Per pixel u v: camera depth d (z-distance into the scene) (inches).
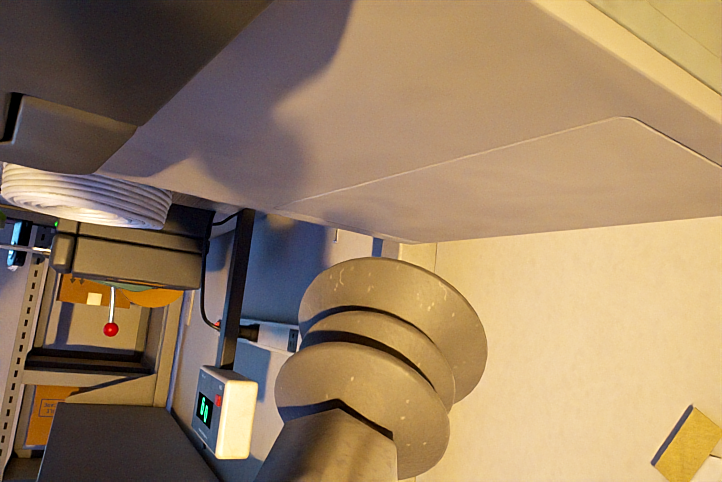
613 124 4.51
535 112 4.45
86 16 2.56
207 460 47.87
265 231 43.39
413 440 2.24
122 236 34.43
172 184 8.54
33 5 2.51
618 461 12.95
